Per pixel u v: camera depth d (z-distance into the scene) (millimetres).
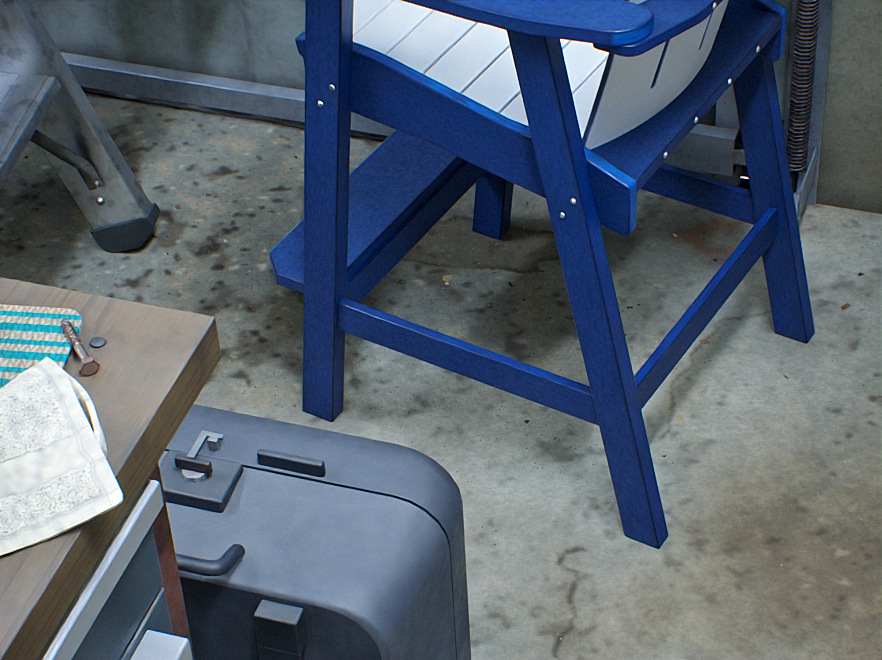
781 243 2784
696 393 2805
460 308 2945
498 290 2970
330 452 2172
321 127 2455
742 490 2672
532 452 2733
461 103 2362
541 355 2869
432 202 2792
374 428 2774
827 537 2609
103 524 1452
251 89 3236
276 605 2060
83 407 1459
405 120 2418
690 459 2715
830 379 2817
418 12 2464
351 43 2382
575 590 2558
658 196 3116
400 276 2999
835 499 2656
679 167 3052
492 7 2171
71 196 3156
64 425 1441
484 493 2682
